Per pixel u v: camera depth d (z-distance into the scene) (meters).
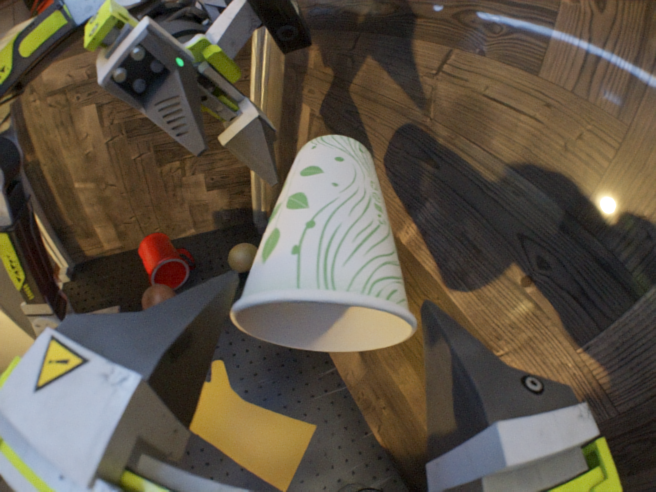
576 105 0.074
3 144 0.117
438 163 0.163
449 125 0.146
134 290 0.483
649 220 0.055
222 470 0.285
